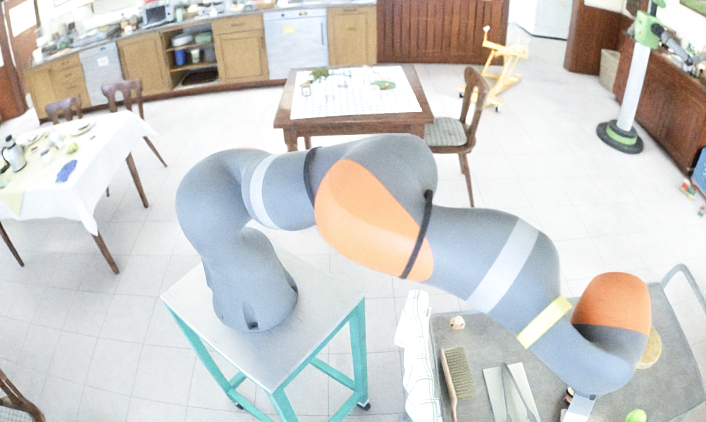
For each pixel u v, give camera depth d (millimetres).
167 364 1741
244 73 4045
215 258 839
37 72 3602
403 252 493
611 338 426
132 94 4040
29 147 2040
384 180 514
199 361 1776
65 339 1756
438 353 926
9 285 2000
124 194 2818
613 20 4219
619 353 407
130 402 1536
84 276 2149
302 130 2092
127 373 1664
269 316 990
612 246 2327
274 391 880
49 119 4128
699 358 1569
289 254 1210
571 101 4008
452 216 502
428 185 566
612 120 3413
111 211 2658
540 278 465
